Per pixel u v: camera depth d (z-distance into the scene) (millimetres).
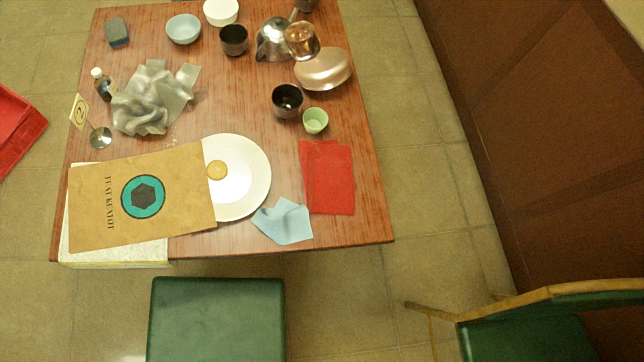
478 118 1777
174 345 1016
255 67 1205
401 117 1953
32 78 2057
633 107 981
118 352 1363
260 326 1050
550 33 1275
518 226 1489
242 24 1301
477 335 1028
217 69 1199
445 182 1763
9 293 1459
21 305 1437
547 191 1323
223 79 1180
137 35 1272
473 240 1612
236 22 1306
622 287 680
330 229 941
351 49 2188
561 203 1253
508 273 1530
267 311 1073
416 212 1686
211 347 1016
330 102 1140
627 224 1011
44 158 1800
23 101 1732
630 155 996
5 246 1563
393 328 1425
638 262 985
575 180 1192
